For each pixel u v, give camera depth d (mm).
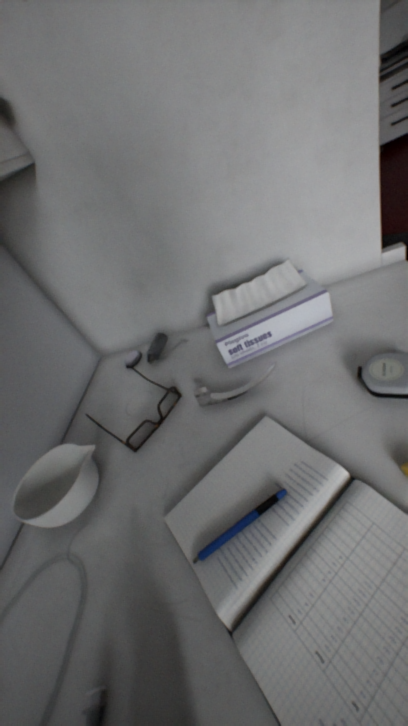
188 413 568
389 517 327
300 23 432
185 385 629
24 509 485
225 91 477
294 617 299
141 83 475
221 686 299
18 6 435
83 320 778
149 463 520
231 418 519
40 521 443
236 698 290
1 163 473
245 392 540
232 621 319
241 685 294
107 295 726
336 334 564
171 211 594
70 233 630
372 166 536
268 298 607
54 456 539
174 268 673
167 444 534
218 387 586
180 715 298
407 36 3379
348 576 306
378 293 599
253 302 604
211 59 456
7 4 435
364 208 580
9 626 421
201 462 480
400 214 2507
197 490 433
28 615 420
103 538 455
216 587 337
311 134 508
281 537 345
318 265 657
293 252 640
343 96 478
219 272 676
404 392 405
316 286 575
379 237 614
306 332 595
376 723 247
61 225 620
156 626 352
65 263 675
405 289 578
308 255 643
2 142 486
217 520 392
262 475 411
